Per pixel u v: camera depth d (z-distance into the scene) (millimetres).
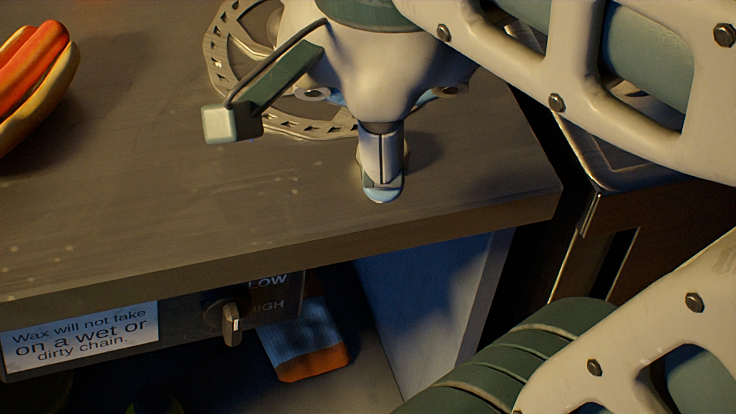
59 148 747
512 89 889
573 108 324
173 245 710
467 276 907
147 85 790
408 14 366
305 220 733
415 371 1076
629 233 1534
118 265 696
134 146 755
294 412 1105
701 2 276
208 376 1119
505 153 788
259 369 1130
